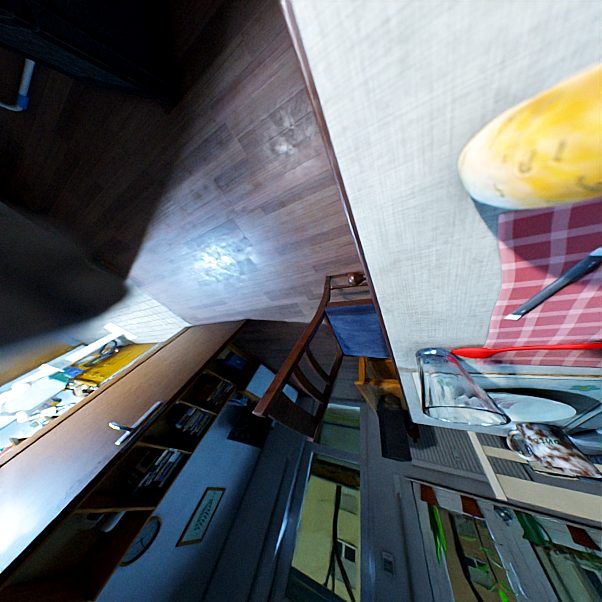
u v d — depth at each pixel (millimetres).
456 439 1786
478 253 169
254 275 1150
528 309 194
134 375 1328
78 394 2400
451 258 178
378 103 115
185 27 488
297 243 907
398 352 325
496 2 85
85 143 774
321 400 654
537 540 1210
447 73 101
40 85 656
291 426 489
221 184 775
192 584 1479
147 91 548
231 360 2019
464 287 199
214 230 961
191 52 518
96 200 986
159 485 1261
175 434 1593
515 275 176
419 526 1488
